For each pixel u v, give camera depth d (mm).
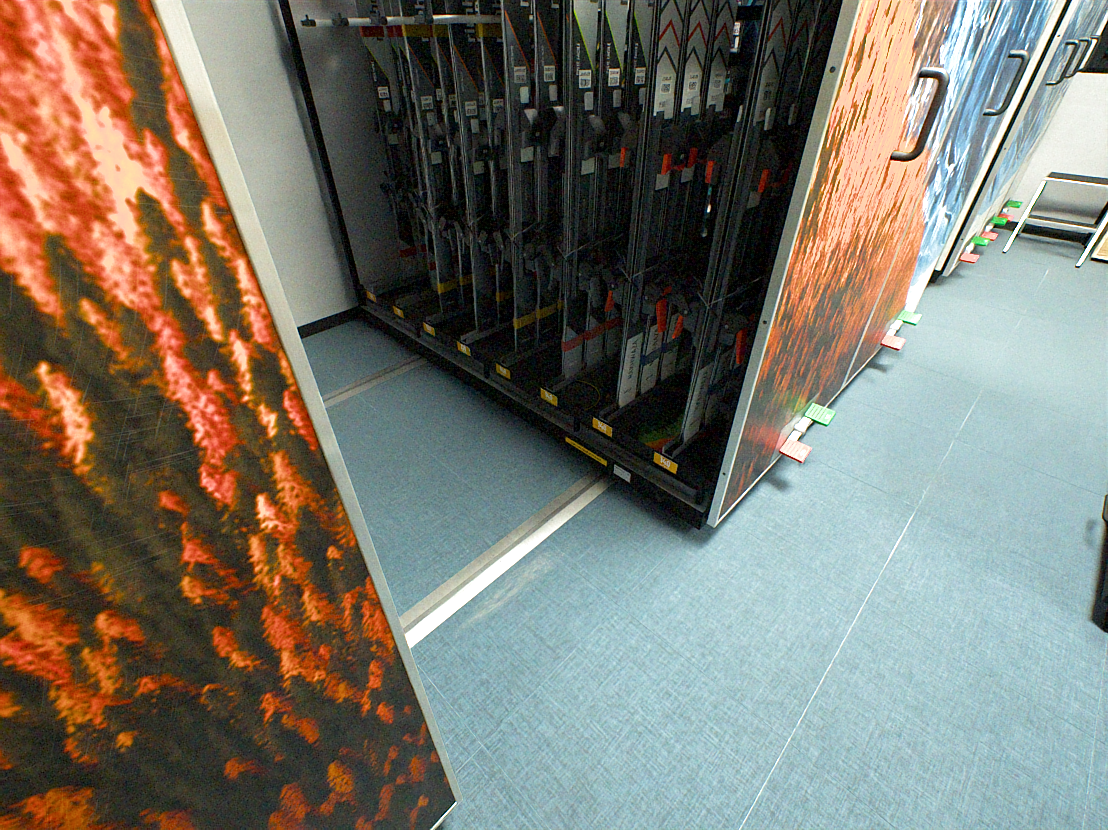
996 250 3657
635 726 1204
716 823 1056
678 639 1373
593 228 1685
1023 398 2226
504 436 2063
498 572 1547
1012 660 1317
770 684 1277
